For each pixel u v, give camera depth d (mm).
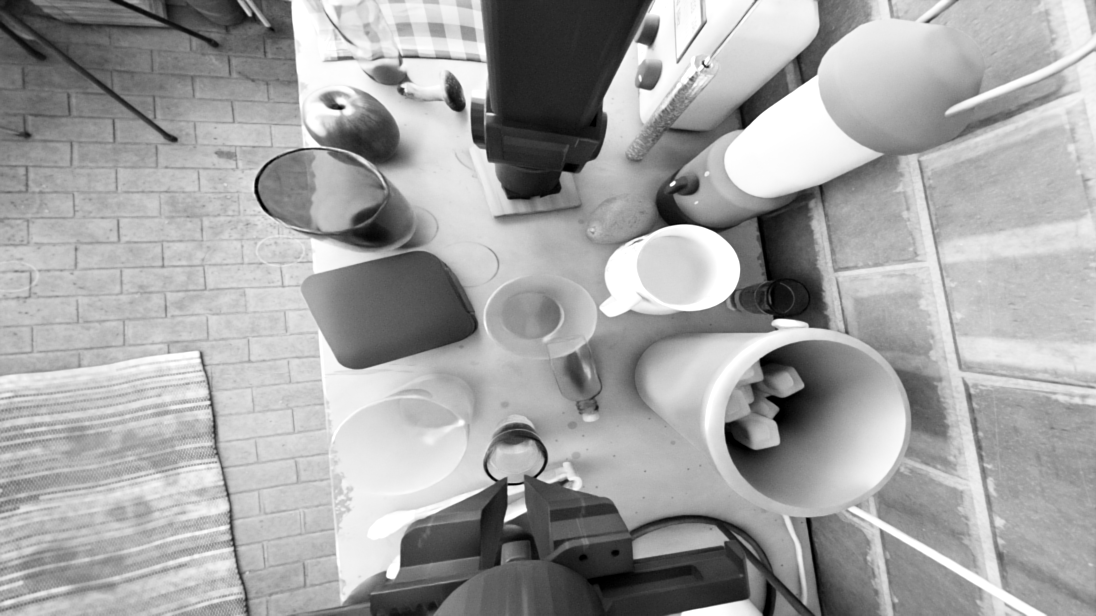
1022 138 175
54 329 892
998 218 187
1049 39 164
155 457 909
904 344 239
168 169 974
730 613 278
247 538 940
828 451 220
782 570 325
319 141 234
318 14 273
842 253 274
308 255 1029
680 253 304
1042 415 179
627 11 90
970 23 189
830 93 154
